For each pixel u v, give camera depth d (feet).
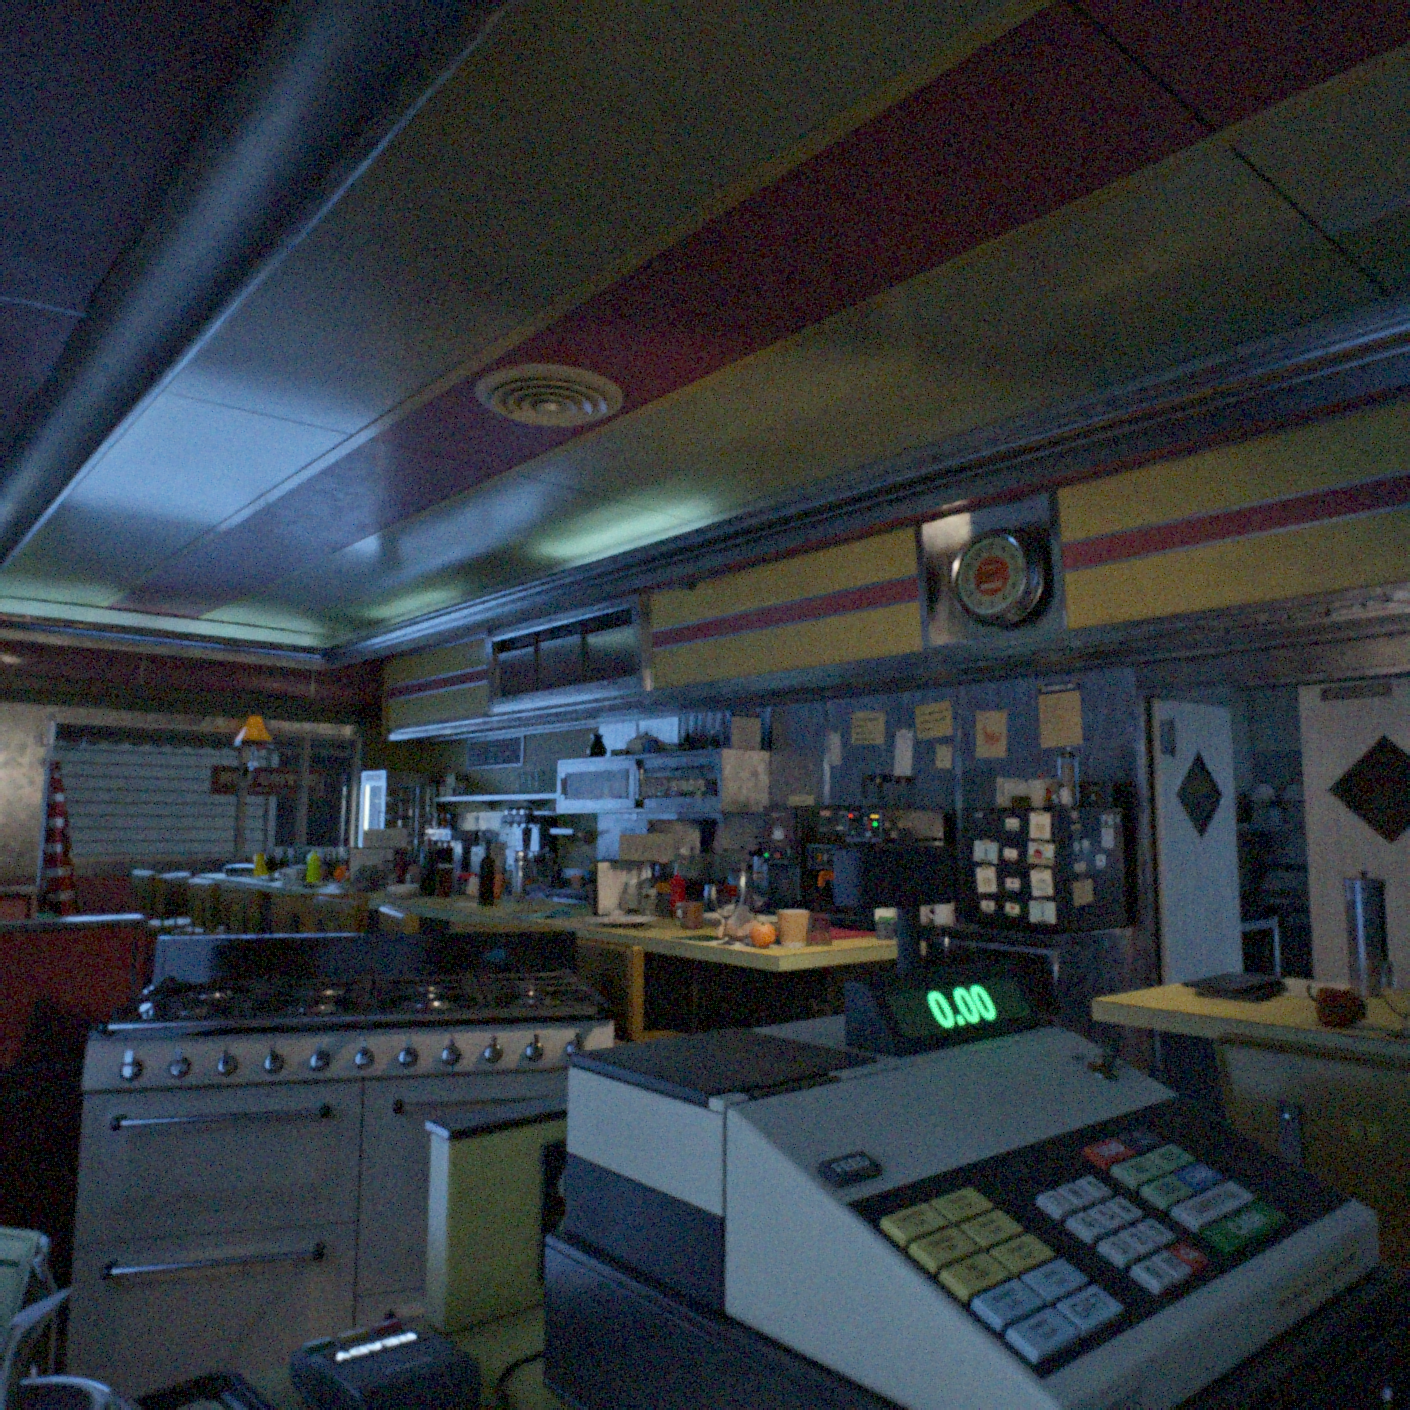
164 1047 7.443
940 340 11.599
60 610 25.935
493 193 8.939
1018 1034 2.892
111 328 9.930
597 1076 2.488
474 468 15.959
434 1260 2.864
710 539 17.011
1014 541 15.190
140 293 9.237
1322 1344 2.037
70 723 26.671
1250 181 8.714
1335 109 7.840
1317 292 10.429
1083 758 15.831
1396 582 11.551
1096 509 14.219
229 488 16.982
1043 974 13.841
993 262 10.005
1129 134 8.148
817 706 20.004
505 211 9.207
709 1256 2.154
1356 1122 5.305
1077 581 14.432
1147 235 9.518
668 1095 2.309
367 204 9.089
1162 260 9.923
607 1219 2.416
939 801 17.736
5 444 13.360
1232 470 12.889
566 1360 2.437
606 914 14.740
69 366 10.862
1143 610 13.738
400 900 17.357
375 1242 7.666
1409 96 7.692
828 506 15.129
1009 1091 2.517
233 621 28.337
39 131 7.153
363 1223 7.659
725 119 7.995
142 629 26.423
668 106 7.847
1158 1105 2.633
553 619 24.144
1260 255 9.806
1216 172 8.603
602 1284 2.358
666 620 21.097
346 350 11.952
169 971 9.223
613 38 7.156
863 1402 1.806
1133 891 15.095
